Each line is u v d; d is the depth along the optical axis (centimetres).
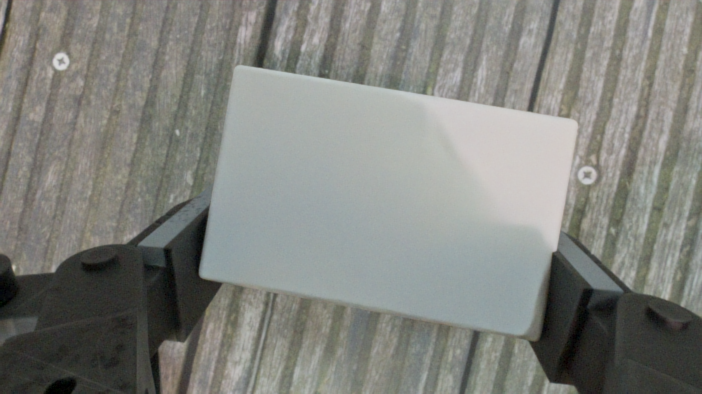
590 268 6.7
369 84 18.5
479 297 7.2
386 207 7.3
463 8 18.3
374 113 7.3
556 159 7.2
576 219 18.0
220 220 7.5
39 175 19.2
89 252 5.8
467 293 7.2
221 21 18.8
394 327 18.3
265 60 18.7
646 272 17.8
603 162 17.9
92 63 19.1
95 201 19.0
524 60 18.1
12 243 19.2
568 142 7.2
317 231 7.4
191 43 18.9
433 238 7.3
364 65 18.5
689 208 17.7
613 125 17.9
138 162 19.0
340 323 18.4
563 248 7.3
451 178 7.3
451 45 18.3
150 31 19.0
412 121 7.3
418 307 7.3
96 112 19.1
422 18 18.4
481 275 7.2
